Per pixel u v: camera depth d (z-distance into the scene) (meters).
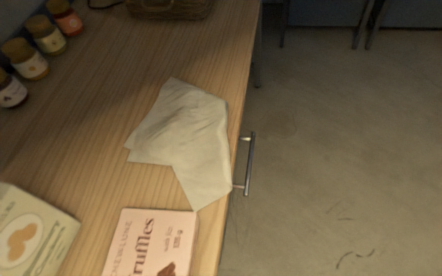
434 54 1.886
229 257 1.265
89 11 0.904
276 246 1.273
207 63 0.701
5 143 0.611
